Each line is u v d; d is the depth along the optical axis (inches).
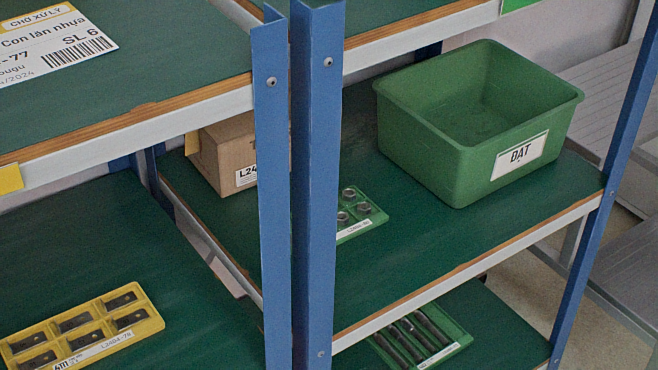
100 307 38.94
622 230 76.27
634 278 57.79
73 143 23.51
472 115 52.32
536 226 44.65
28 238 42.69
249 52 26.83
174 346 37.36
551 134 46.56
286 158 29.05
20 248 42.10
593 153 53.02
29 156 22.87
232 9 31.13
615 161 45.65
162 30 27.84
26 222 43.65
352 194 45.71
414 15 29.23
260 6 29.39
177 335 37.86
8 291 39.75
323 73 27.79
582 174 48.05
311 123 28.83
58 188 46.10
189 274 40.94
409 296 40.44
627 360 64.32
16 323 38.20
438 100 50.87
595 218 48.56
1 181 22.48
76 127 23.31
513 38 64.43
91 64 26.01
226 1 31.32
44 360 36.36
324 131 29.48
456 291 62.25
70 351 36.85
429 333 58.80
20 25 27.83
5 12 28.58
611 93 58.66
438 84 50.06
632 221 77.30
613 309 56.78
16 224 43.51
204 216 44.37
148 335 37.73
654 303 55.96
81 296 39.61
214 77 25.58
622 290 56.85
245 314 38.96
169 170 47.42
